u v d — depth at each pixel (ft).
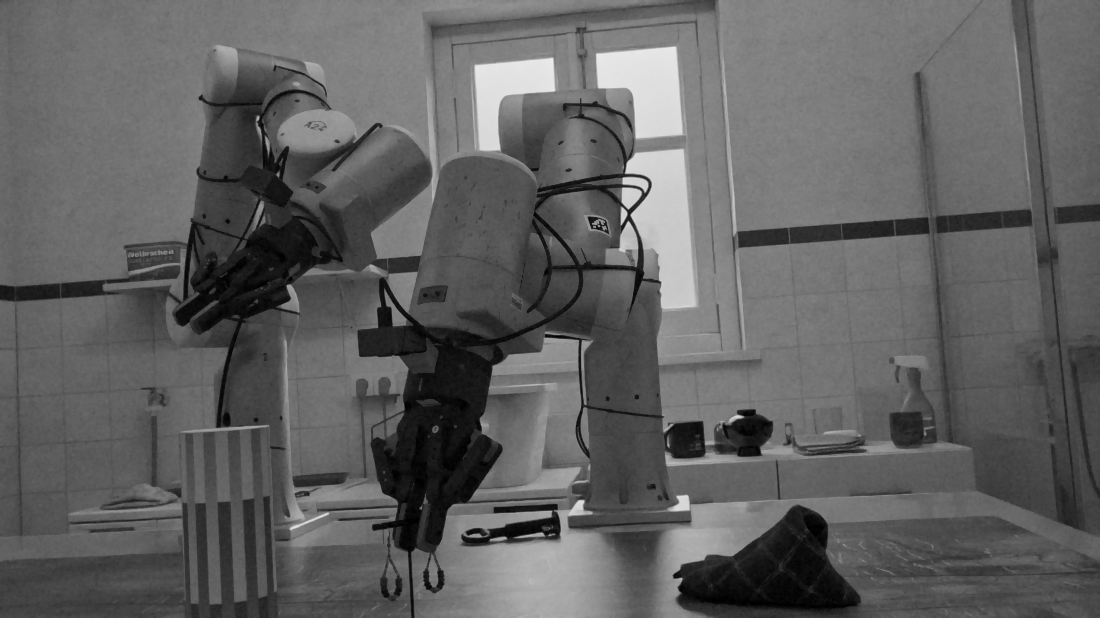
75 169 10.700
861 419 9.716
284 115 4.999
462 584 3.913
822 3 10.012
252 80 5.329
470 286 2.986
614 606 3.373
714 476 8.051
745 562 3.276
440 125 10.800
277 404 5.799
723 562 3.336
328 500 8.014
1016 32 7.234
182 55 10.661
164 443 10.406
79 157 10.704
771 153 9.968
